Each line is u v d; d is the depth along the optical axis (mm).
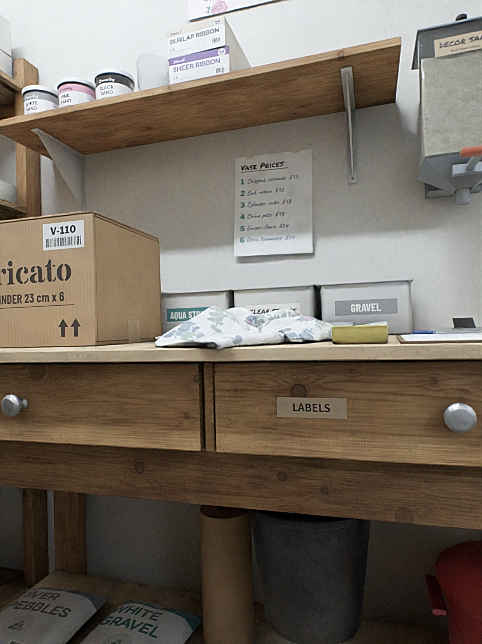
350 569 714
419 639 968
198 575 1242
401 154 1096
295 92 1034
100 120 1141
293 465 610
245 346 590
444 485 554
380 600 1099
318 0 1160
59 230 815
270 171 1190
